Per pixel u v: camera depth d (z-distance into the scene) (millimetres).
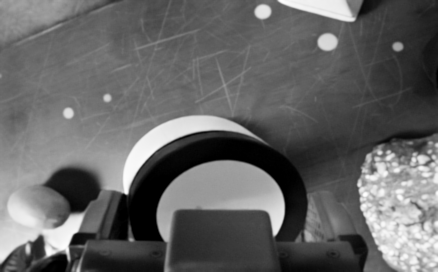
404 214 320
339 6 308
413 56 342
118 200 226
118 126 433
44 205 422
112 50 429
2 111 481
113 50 429
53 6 478
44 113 462
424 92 342
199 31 399
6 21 502
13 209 427
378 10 348
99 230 201
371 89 355
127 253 177
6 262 460
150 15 413
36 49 459
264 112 386
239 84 391
